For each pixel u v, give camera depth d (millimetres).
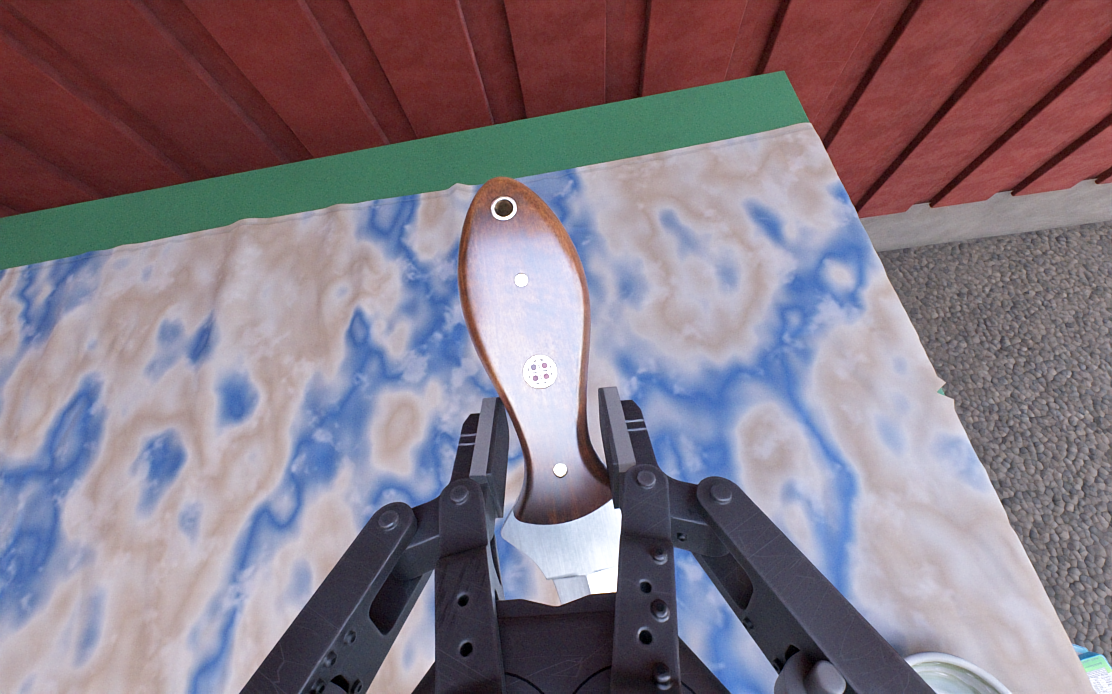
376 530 106
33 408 457
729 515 100
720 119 499
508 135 531
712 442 362
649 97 526
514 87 672
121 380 462
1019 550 308
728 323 401
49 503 417
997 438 1044
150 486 411
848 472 341
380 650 100
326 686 85
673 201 462
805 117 484
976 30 633
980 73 708
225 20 532
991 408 1071
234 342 459
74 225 567
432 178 519
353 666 92
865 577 313
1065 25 638
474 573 89
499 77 654
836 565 318
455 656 77
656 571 86
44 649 365
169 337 476
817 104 733
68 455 435
